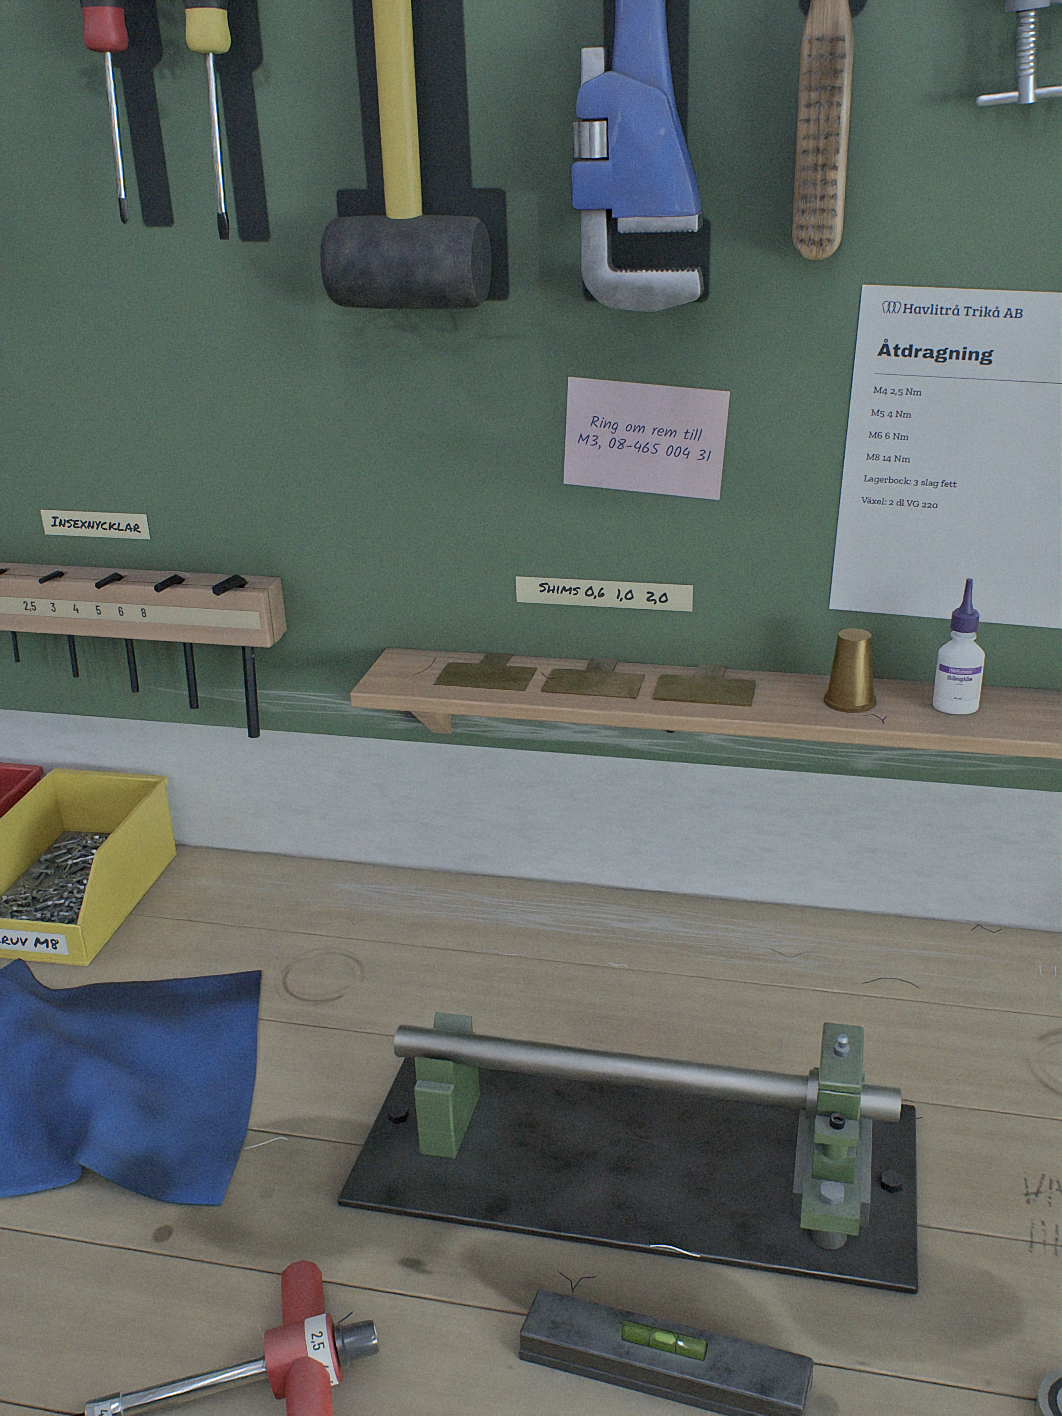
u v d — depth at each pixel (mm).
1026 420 897
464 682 1011
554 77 871
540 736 1081
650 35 812
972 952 1055
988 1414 707
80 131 952
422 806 1165
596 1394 725
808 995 1015
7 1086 916
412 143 871
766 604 993
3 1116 911
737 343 917
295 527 1049
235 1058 970
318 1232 828
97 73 933
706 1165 859
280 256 960
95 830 1220
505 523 1010
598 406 956
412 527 1027
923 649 981
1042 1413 693
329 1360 714
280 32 895
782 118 852
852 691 945
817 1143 801
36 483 1082
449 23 870
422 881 1167
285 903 1144
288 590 1074
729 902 1125
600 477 978
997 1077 931
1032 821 1048
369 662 1086
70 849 1197
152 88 928
